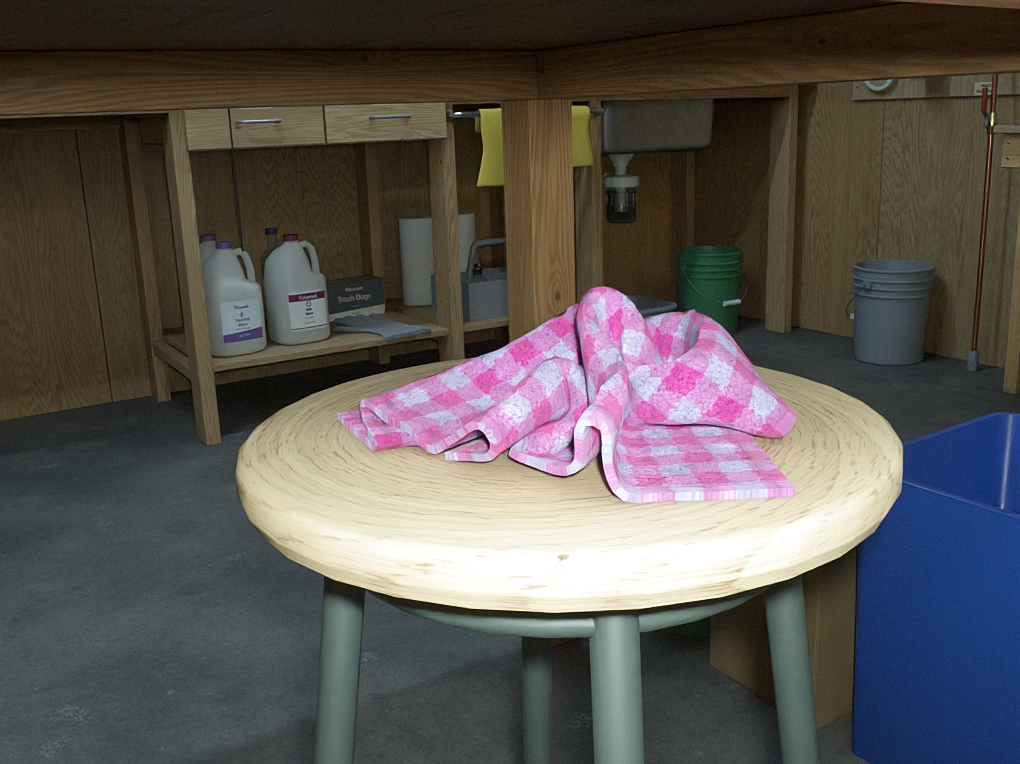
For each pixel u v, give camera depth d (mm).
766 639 1323
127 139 2768
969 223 3015
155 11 748
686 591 366
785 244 3499
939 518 1055
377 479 440
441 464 457
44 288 2813
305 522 401
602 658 412
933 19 844
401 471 449
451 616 426
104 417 2820
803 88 3466
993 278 2978
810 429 487
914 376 2945
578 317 463
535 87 1354
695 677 1412
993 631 1027
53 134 2747
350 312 3062
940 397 2723
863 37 907
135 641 1566
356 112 2549
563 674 1433
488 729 1309
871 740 1196
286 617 1629
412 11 821
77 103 1059
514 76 1334
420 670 1457
